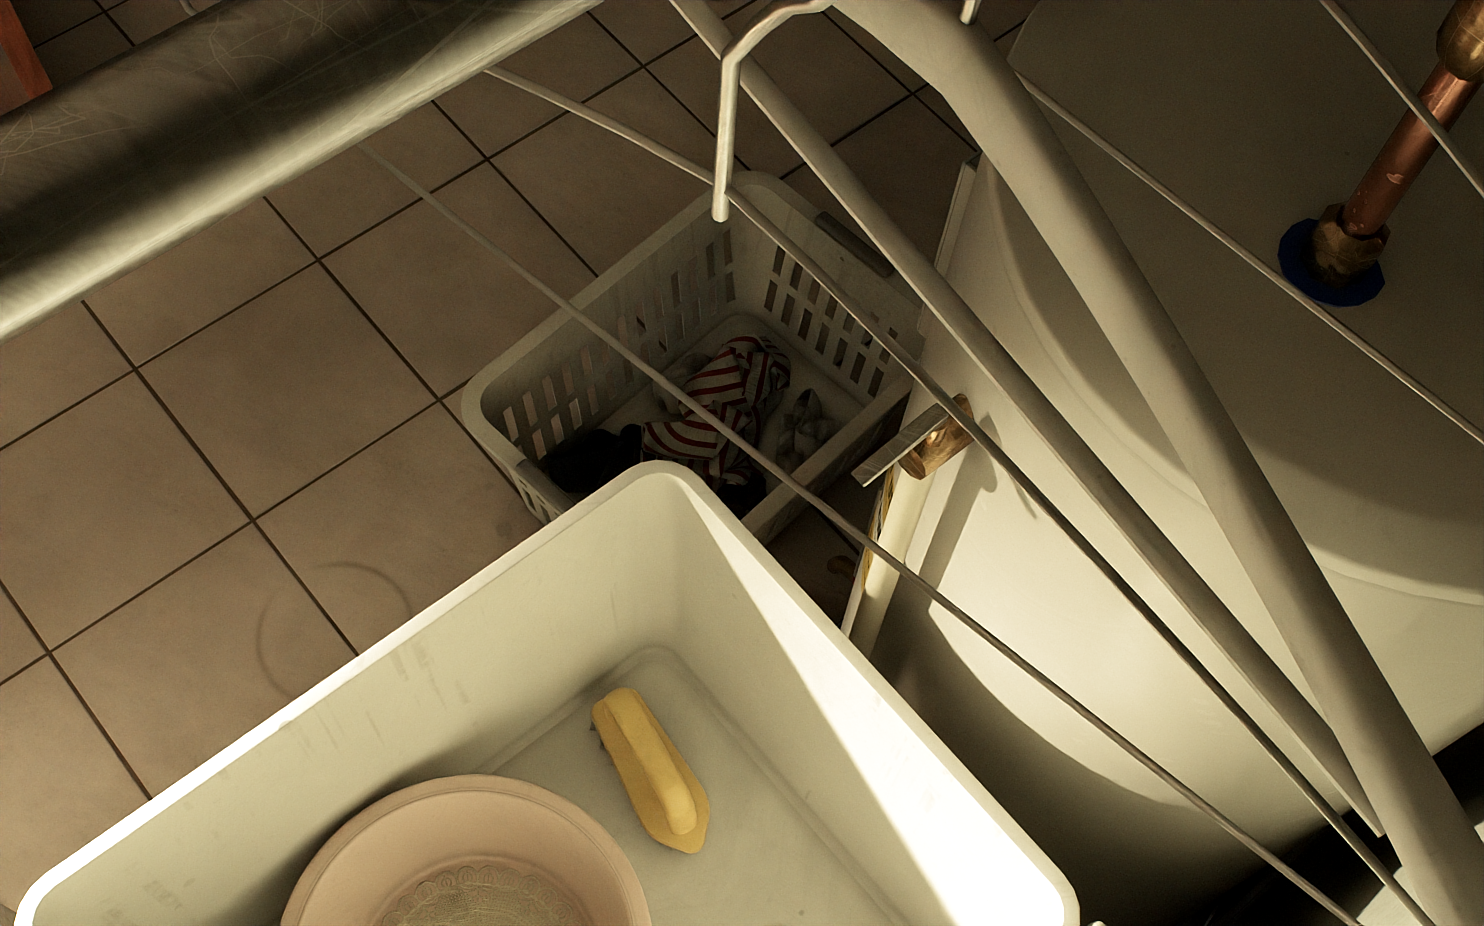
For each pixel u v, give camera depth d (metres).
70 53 2.438
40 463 2.123
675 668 1.435
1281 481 0.781
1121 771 1.114
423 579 2.073
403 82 0.211
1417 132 0.728
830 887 1.353
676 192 2.372
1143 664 0.965
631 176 2.381
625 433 2.114
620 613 1.346
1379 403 0.798
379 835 1.262
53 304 0.198
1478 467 0.784
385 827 1.260
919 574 1.173
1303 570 0.330
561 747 1.398
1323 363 0.807
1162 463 0.796
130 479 2.118
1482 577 0.768
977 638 1.114
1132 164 0.443
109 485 2.113
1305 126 0.873
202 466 2.132
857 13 0.366
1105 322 0.341
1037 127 0.331
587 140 2.408
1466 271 0.834
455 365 2.220
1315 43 0.902
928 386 0.315
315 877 1.227
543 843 1.305
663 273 2.053
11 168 0.189
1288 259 0.832
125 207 0.195
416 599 2.060
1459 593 0.771
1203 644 0.907
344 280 2.275
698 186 2.378
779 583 1.149
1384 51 0.901
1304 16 0.912
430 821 1.285
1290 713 0.359
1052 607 0.991
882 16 0.357
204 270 2.272
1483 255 0.839
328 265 2.285
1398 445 0.788
